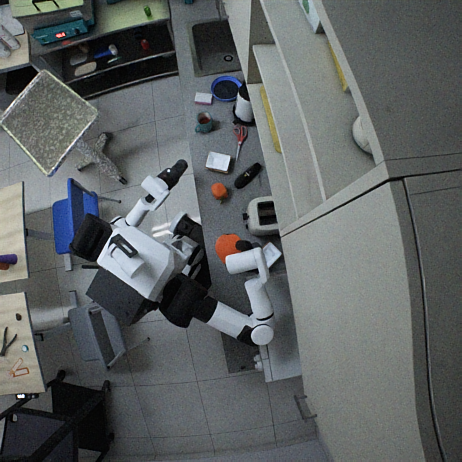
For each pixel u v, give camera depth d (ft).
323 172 1.452
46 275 7.432
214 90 4.736
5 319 4.729
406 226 0.728
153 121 7.718
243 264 2.803
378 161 0.774
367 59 0.770
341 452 1.469
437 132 0.743
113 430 6.985
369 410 1.027
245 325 2.928
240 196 4.568
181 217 6.841
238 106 4.279
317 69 1.509
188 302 2.795
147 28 6.559
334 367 1.558
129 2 5.285
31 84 4.681
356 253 1.081
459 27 0.773
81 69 6.496
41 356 7.227
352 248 1.116
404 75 0.763
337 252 1.307
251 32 2.108
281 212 2.853
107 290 2.823
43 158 4.545
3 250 5.053
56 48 5.261
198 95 4.620
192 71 4.796
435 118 0.747
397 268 0.769
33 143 4.584
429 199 0.726
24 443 4.905
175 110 7.729
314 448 6.180
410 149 0.740
